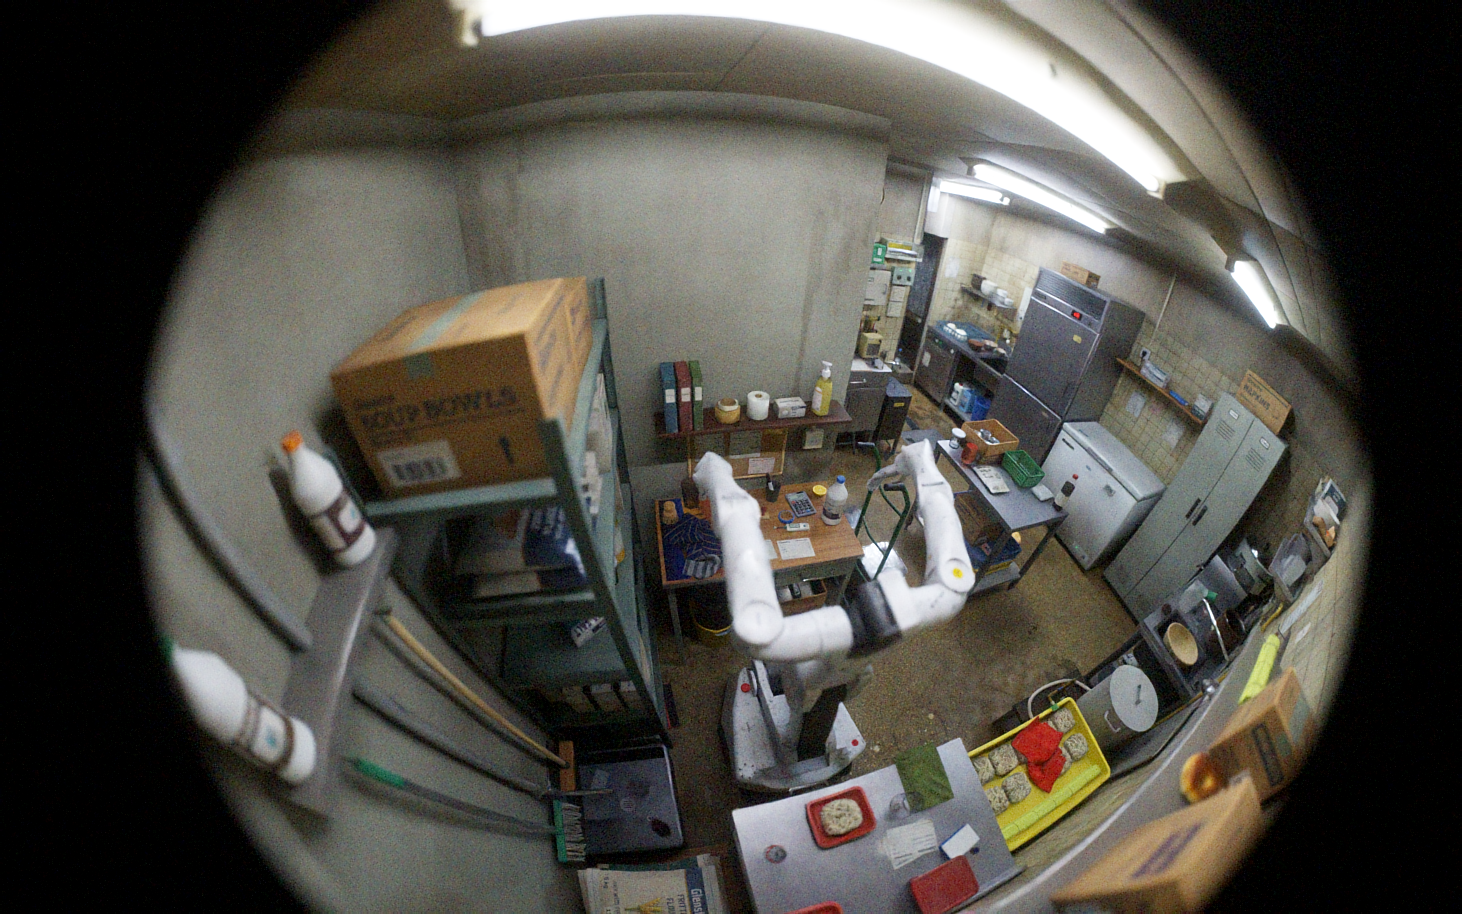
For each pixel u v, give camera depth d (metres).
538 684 1.038
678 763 1.658
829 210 1.211
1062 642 2.174
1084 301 2.273
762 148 1.032
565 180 0.960
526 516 0.845
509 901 0.584
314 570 0.409
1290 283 0.378
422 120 0.558
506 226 0.995
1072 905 0.187
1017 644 2.186
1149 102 0.224
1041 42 0.226
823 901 0.725
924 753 1.055
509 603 0.830
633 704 1.338
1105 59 0.192
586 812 1.363
